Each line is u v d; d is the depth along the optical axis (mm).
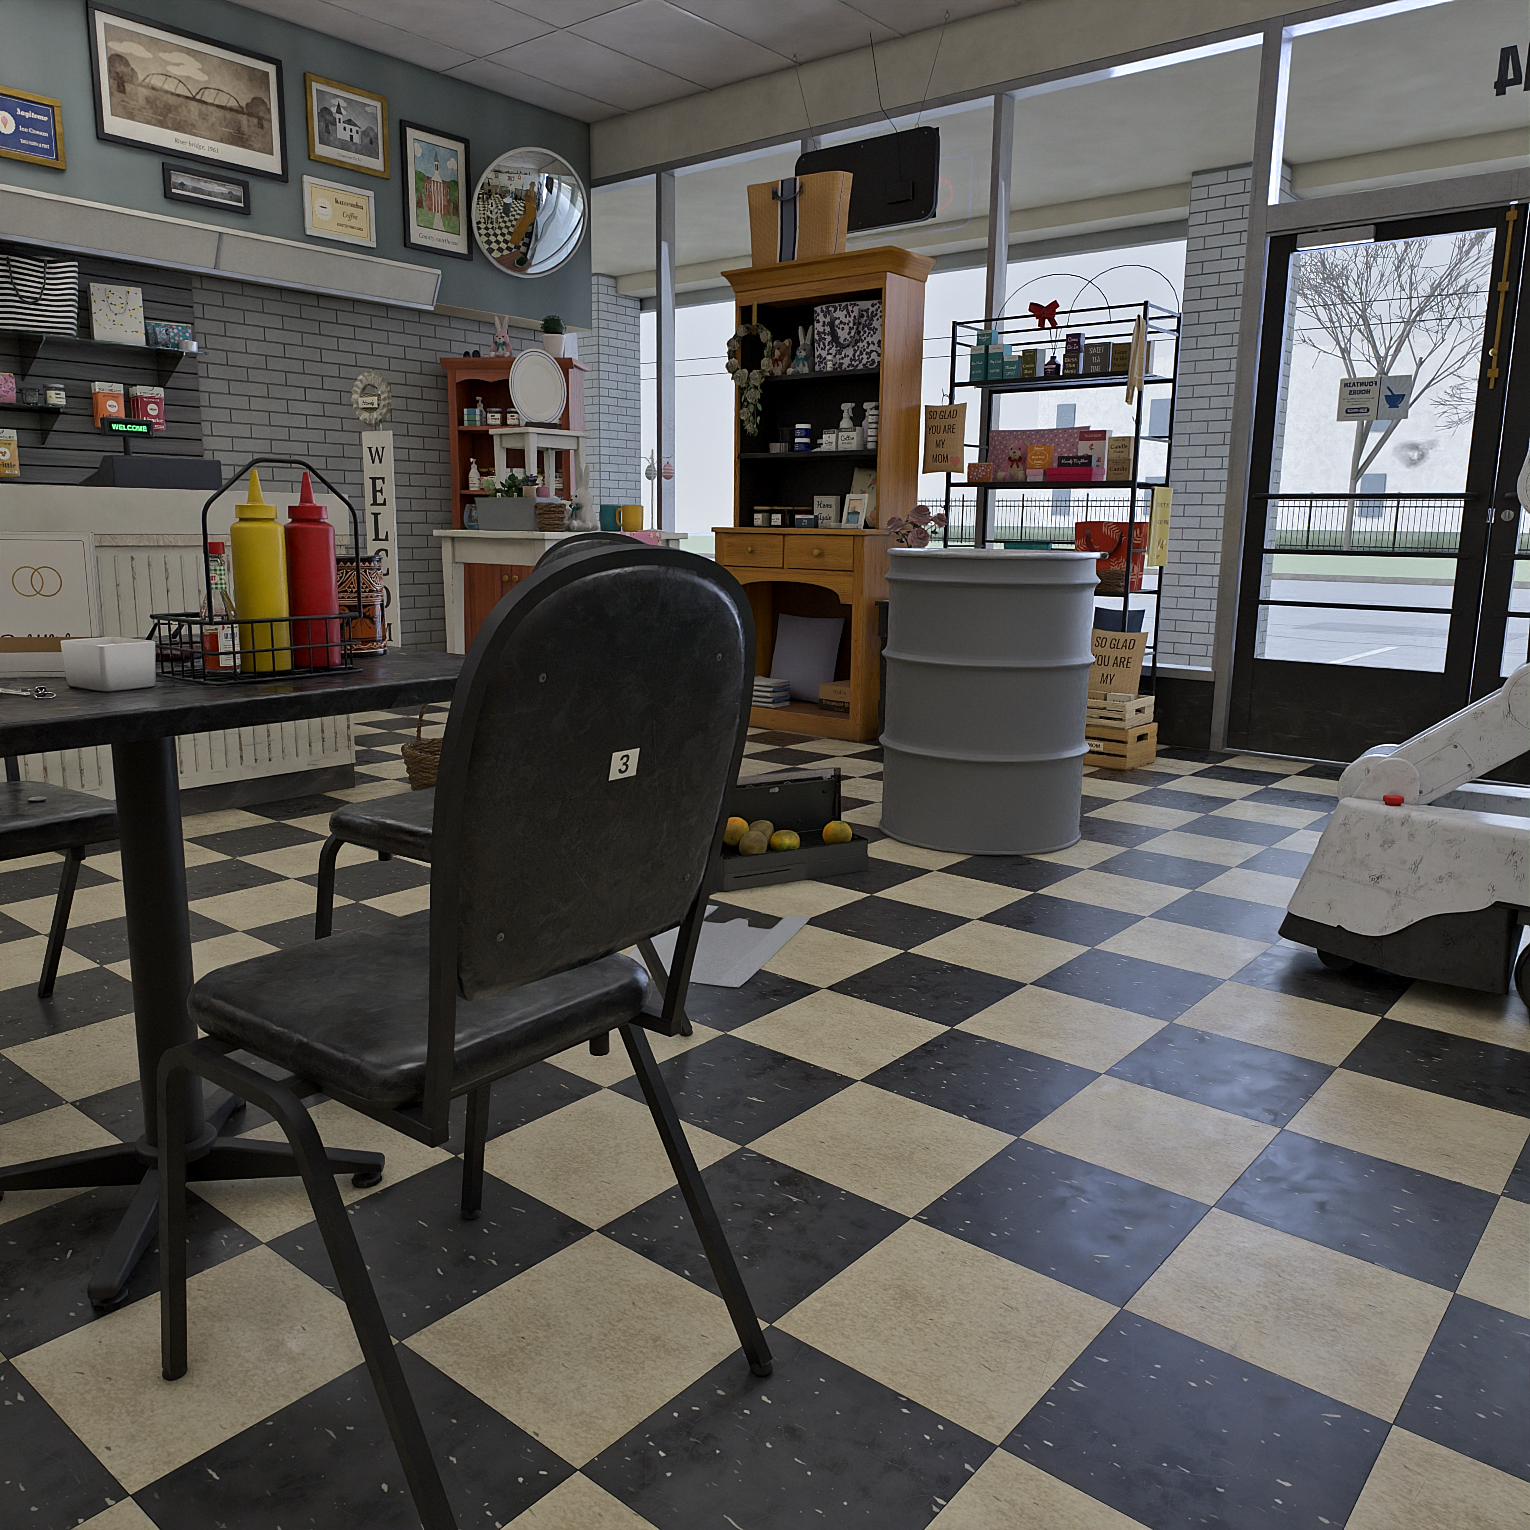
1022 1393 1365
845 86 6087
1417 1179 1828
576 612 998
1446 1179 1829
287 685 1431
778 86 6337
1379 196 4680
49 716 1188
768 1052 2237
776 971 2642
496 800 998
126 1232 1555
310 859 3459
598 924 1156
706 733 1186
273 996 1241
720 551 5826
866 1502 1209
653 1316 1488
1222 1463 1266
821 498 5810
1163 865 3520
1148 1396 1363
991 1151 1893
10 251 5114
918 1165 1848
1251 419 5104
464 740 958
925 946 2813
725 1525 1179
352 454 6617
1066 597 3514
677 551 1079
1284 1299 1538
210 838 3669
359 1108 1146
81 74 5145
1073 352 5208
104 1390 1349
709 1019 2382
